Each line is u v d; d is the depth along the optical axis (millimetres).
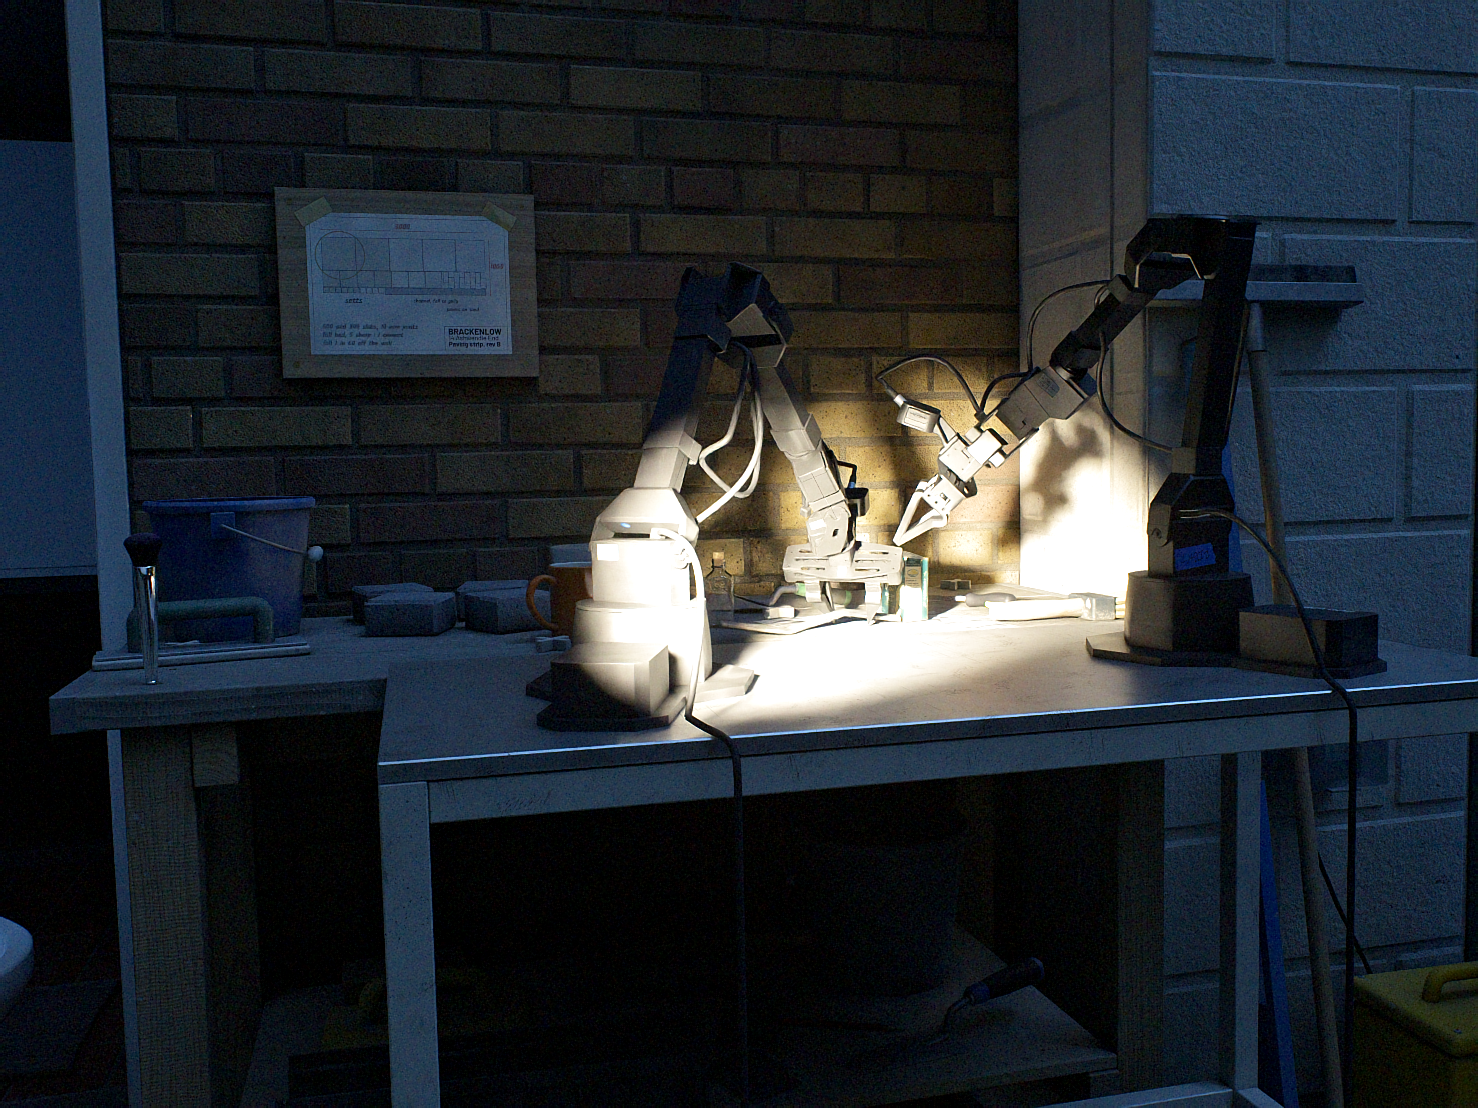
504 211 1998
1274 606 1307
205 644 1580
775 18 2103
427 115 1974
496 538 2047
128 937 1940
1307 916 1796
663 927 2160
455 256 1984
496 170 2006
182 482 1921
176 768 1383
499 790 970
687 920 2169
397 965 959
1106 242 1963
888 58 2156
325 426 1966
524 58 2009
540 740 1009
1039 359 2171
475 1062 1612
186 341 1910
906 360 1553
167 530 1686
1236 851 1644
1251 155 1890
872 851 1845
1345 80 1926
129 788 1372
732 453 2134
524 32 2002
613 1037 1647
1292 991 2008
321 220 1932
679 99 2070
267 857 1987
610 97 2042
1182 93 1855
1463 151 1984
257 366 1937
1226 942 1671
